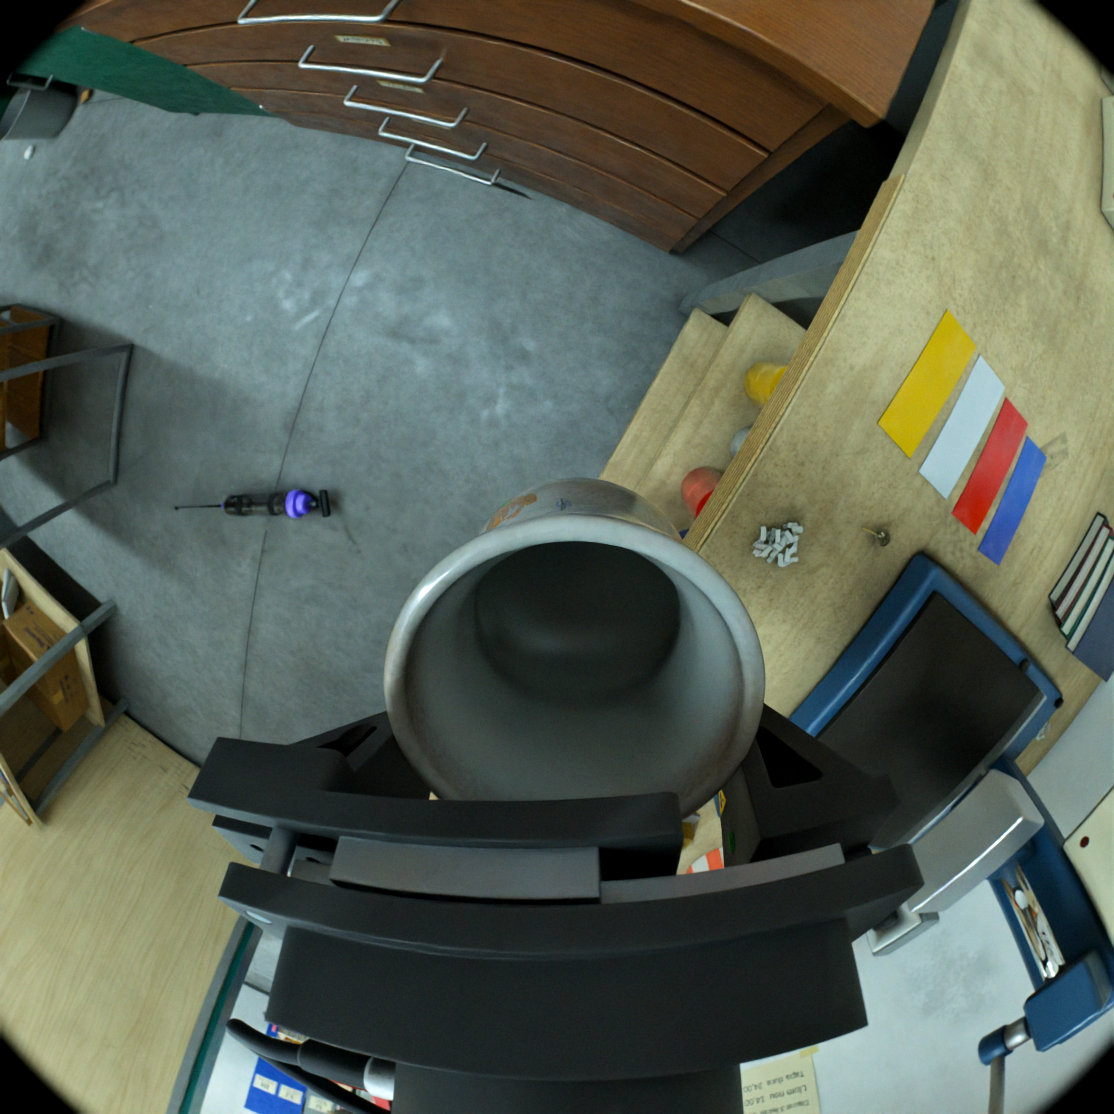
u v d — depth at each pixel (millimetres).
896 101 566
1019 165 152
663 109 323
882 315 227
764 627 315
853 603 305
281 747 78
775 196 865
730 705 101
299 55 332
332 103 536
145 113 655
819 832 80
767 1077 441
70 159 649
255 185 856
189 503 1237
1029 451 248
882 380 244
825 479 272
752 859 84
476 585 126
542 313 1024
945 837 235
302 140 811
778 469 272
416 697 104
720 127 315
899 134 674
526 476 1182
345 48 316
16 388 977
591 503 136
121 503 1243
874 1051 335
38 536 1319
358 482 1200
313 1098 2392
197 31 207
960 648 278
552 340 1049
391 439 1153
